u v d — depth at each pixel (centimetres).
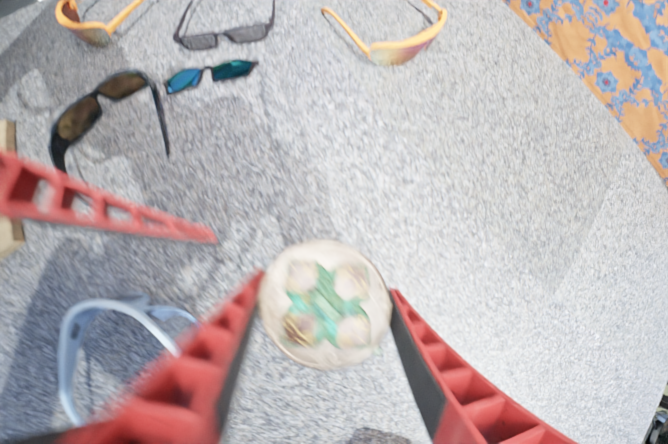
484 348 22.3
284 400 12.8
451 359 6.9
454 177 31.1
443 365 7.0
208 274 15.6
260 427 10.3
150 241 13.7
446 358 7.1
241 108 24.2
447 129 33.8
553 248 31.3
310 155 25.6
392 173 28.4
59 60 12.3
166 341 8.3
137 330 9.2
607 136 46.1
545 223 32.7
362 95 31.4
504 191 32.7
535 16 50.5
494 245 28.8
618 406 21.7
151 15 22.0
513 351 23.0
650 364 26.5
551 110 43.1
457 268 26.0
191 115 21.0
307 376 15.0
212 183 19.5
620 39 41.4
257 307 6.6
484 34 45.7
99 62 15.9
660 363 26.9
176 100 20.6
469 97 37.7
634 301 31.4
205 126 21.4
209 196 18.9
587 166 40.4
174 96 20.6
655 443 33.5
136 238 12.9
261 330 15.5
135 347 8.4
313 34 32.5
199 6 26.4
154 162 16.9
